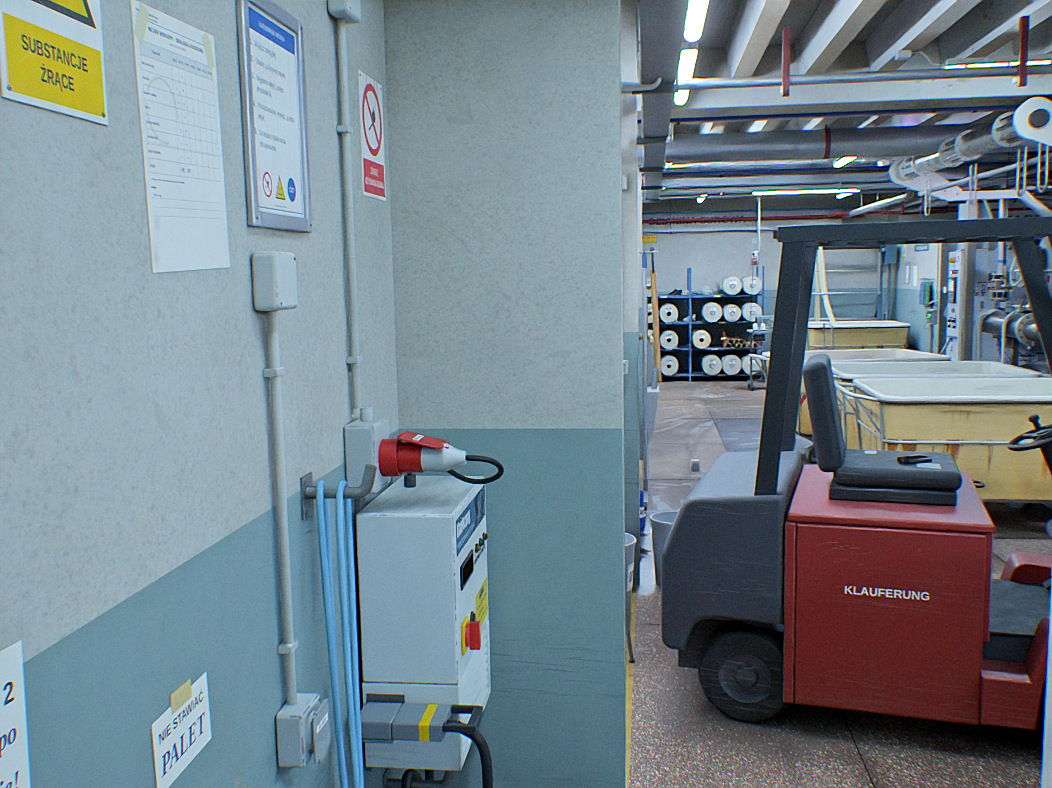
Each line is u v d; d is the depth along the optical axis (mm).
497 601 2234
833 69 6684
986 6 5646
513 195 2117
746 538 3856
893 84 6648
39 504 908
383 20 2102
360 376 1921
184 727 1185
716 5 5682
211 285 1268
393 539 1836
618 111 2068
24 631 886
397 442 1836
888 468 3941
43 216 916
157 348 1128
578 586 2206
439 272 2157
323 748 1513
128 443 1064
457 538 1849
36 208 906
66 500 950
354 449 1808
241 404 1360
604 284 2116
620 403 2143
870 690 3771
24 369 887
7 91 862
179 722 1173
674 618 3992
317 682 1664
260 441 1425
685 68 5471
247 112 1362
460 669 1874
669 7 2596
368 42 1988
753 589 3872
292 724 1468
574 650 2226
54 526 931
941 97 6623
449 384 2186
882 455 4208
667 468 9276
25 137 890
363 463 1809
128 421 1064
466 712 1841
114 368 1037
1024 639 3727
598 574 2197
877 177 10906
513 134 2101
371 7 2011
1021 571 4331
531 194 2112
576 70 2068
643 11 2631
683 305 17308
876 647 3744
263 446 1436
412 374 2193
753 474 4223
